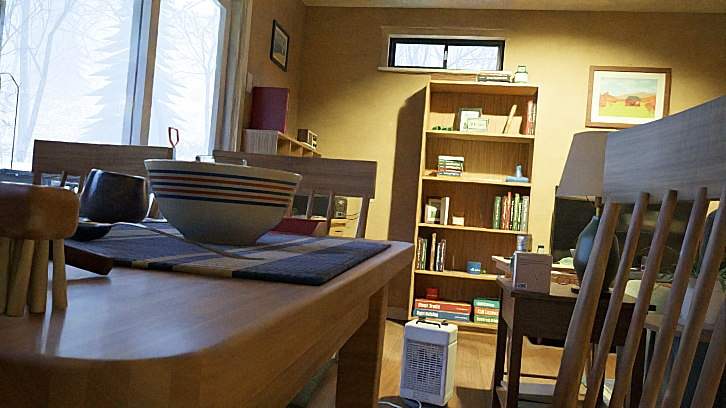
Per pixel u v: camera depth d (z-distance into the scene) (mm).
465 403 2389
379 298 831
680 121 547
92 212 707
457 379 2743
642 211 595
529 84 3827
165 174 488
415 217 4233
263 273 305
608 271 1815
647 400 491
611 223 673
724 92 3893
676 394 442
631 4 3891
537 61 4113
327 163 1329
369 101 4318
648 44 3986
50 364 133
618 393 540
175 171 481
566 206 3868
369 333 832
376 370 832
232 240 520
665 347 490
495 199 3918
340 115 4354
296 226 879
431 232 4195
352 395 835
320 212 3872
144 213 742
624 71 3994
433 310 3912
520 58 4134
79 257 268
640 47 3995
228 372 163
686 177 527
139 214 732
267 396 387
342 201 4083
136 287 245
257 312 210
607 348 590
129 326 171
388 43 4290
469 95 4176
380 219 4277
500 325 2163
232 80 3218
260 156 1349
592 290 666
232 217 496
